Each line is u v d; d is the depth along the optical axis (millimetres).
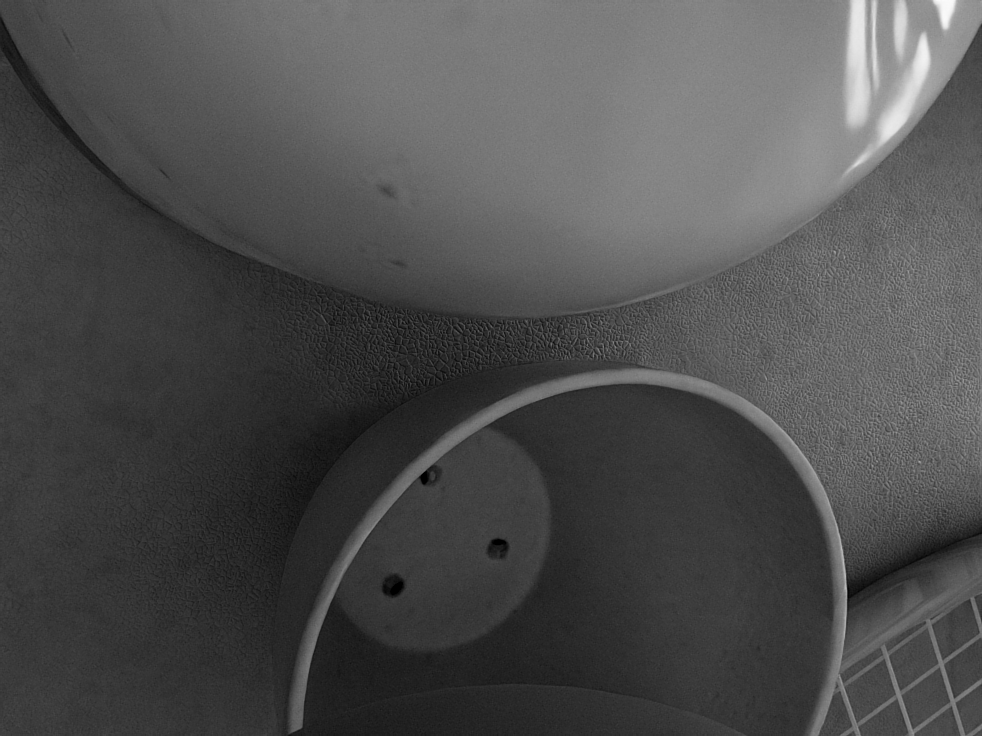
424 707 102
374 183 99
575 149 97
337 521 172
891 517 303
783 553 214
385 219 103
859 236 281
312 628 165
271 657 241
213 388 225
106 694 229
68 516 219
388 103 93
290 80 93
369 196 101
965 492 312
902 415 298
